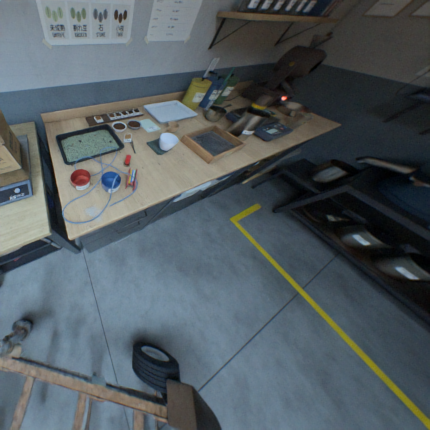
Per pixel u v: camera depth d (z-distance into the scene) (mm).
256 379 780
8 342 635
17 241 400
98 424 678
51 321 887
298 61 884
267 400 739
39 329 863
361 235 1050
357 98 1169
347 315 963
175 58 836
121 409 706
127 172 605
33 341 833
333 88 1254
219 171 631
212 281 1051
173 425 541
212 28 785
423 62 936
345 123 1248
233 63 1047
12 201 463
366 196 948
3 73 587
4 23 488
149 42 714
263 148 750
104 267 1078
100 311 925
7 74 594
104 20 582
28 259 967
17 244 396
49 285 997
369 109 1137
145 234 1244
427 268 890
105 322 894
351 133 1236
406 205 879
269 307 972
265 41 1006
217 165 654
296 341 877
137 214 628
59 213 1333
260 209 1449
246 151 728
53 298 955
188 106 974
